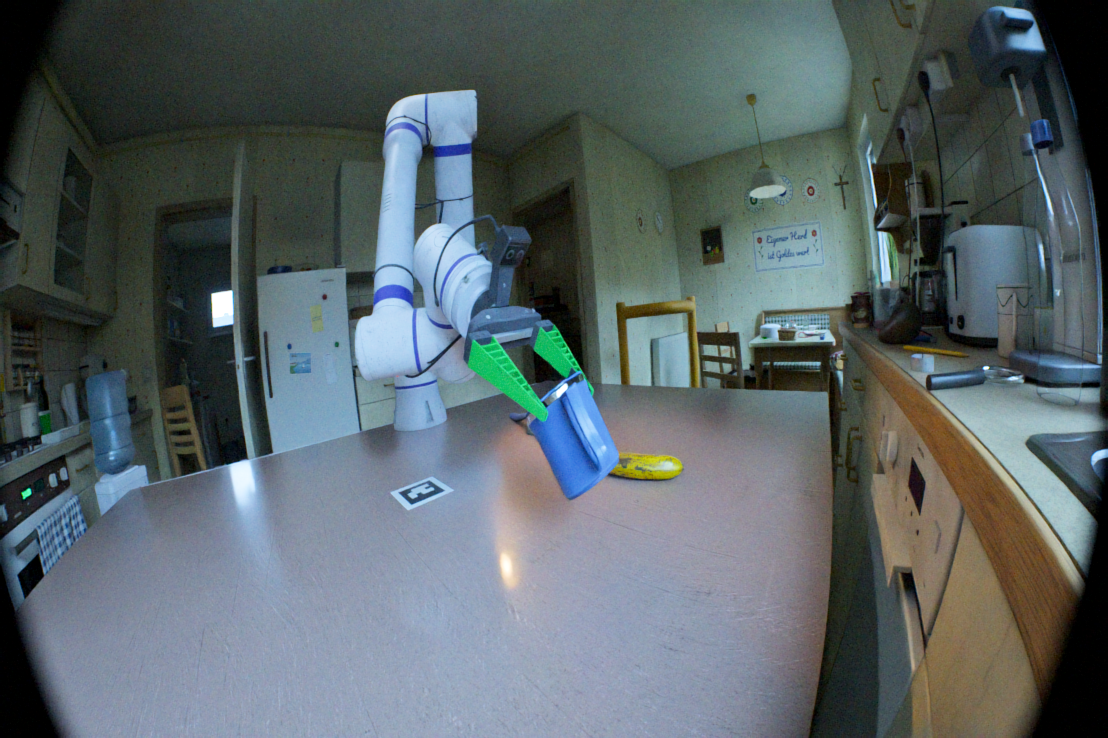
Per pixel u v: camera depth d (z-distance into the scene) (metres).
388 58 1.710
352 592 0.326
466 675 0.234
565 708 0.201
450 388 2.445
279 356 1.546
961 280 0.297
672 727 0.168
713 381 4.041
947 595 0.105
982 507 0.071
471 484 0.623
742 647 0.211
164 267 1.334
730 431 0.687
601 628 0.274
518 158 3.346
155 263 1.206
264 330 1.476
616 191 3.153
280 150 1.882
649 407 0.993
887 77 0.506
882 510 0.289
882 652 0.213
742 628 0.229
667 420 0.846
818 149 2.648
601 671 0.229
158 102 0.883
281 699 0.171
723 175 3.584
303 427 1.648
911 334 0.403
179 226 2.254
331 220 2.253
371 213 2.209
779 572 0.273
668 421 0.836
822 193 2.716
